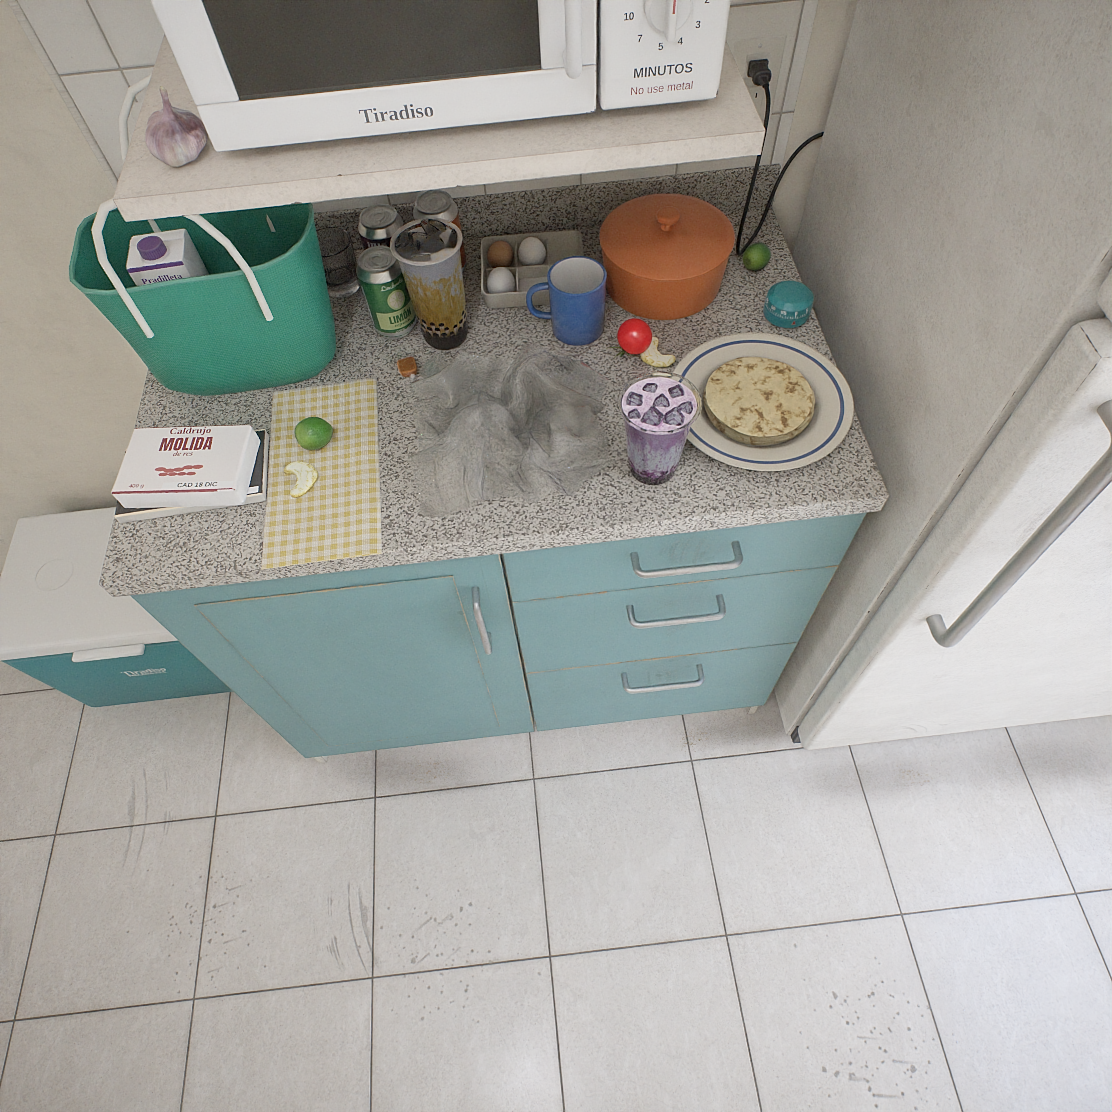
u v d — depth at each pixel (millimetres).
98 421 1548
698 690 1543
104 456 1636
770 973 1494
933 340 914
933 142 867
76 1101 1439
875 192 1014
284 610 1094
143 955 1561
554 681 1426
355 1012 1492
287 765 1749
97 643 1541
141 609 1564
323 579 1039
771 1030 1446
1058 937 1502
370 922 1573
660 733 1747
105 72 1012
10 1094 1449
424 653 1260
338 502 1002
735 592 1196
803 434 1014
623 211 1145
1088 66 632
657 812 1659
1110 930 1504
